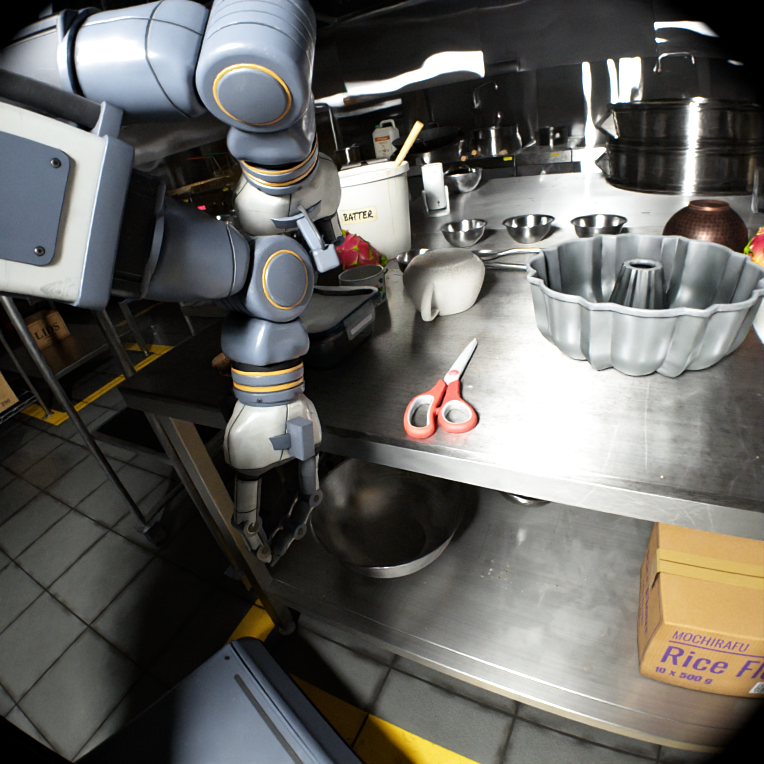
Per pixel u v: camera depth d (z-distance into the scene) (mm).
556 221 1026
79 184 196
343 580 989
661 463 354
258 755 672
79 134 190
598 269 591
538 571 913
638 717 639
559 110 2719
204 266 268
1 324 4448
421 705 925
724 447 352
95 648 1173
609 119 1146
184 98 223
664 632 603
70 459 2069
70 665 1133
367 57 3172
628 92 2468
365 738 887
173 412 655
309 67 223
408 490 1127
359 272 808
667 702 644
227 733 709
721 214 651
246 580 1216
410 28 2921
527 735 829
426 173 1227
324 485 1070
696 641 583
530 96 2752
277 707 739
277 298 315
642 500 353
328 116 3476
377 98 3325
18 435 2405
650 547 768
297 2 213
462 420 457
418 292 663
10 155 169
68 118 214
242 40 195
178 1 210
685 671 629
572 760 769
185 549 1448
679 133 980
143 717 750
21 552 1564
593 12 2368
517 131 2917
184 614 1233
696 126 946
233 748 686
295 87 220
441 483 1063
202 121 4174
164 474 1825
